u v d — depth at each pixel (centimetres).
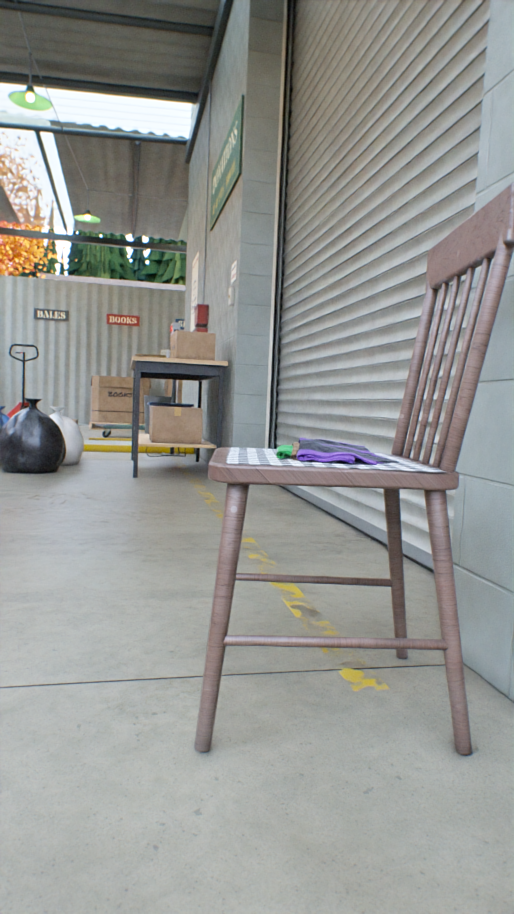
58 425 495.2
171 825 82.0
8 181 975.3
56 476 430.0
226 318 478.2
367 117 287.1
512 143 126.2
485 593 130.6
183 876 73.5
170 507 324.0
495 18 133.8
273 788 90.6
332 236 333.9
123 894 70.6
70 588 180.3
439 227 217.8
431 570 215.3
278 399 436.5
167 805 85.9
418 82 238.8
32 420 440.1
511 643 121.8
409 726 110.0
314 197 368.5
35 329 1181.7
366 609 172.5
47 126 756.7
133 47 601.9
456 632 101.5
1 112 738.2
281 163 436.2
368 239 283.8
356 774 95.0
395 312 253.0
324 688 123.1
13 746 98.8
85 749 98.6
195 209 722.0
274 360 440.8
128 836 79.7
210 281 576.0
